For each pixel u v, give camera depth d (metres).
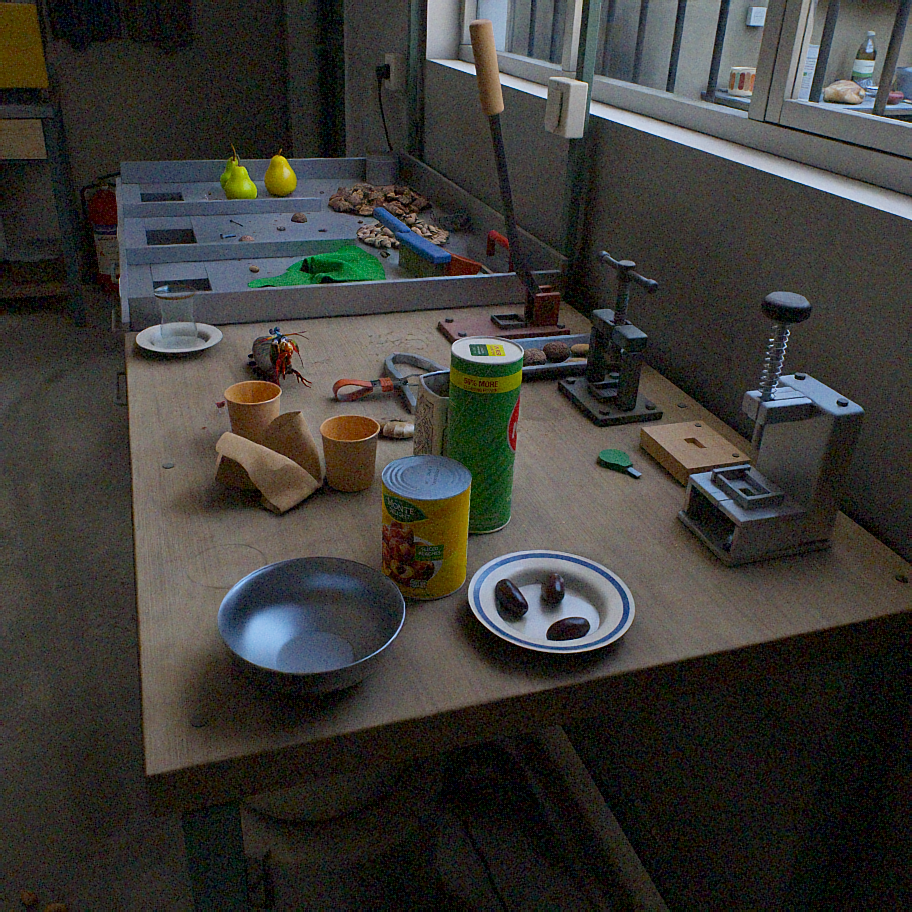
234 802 0.637
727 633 0.755
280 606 0.733
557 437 1.061
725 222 1.131
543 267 1.551
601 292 1.462
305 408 1.100
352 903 1.128
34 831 1.550
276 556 0.824
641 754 1.517
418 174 2.169
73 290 3.567
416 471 0.768
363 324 1.367
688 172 1.194
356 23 2.746
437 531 0.744
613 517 0.909
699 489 0.877
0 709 1.795
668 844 1.463
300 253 1.667
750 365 1.117
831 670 1.040
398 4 2.320
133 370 1.178
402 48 2.332
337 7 3.653
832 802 0.935
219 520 0.873
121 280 1.456
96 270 4.018
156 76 3.856
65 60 3.720
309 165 2.248
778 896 1.191
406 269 1.608
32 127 3.256
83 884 1.466
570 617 0.732
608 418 1.089
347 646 0.714
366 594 0.735
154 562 0.808
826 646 0.779
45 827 1.558
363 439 0.900
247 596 0.712
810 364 1.014
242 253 1.632
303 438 0.938
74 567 2.220
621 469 0.993
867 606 0.797
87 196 3.981
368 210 1.950
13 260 3.642
